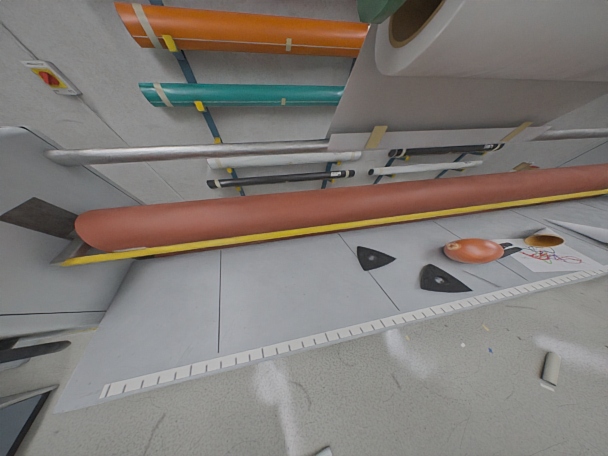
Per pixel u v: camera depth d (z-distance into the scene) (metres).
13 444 0.593
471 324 0.933
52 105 0.822
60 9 0.595
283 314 0.248
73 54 0.691
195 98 0.814
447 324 0.932
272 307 0.255
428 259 0.331
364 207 0.285
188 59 0.765
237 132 1.112
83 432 0.629
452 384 0.740
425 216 0.288
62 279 0.213
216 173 1.392
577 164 0.580
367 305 0.259
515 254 0.343
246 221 0.253
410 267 0.316
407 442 0.617
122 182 1.302
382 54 0.156
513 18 0.111
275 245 0.358
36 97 0.786
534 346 0.854
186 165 1.270
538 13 0.110
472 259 0.283
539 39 0.127
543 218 0.444
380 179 1.873
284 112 1.052
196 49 0.687
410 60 0.135
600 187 0.406
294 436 0.625
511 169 1.672
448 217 0.458
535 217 0.447
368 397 0.707
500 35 0.120
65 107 0.837
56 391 0.714
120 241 0.231
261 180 1.418
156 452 0.595
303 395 0.710
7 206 0.186
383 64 0.158
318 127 1.187
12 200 0.191
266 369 0.776
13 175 0.198
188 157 0.279
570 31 0.124
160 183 1.379
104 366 0.199
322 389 0.725
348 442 0.616
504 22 0.112
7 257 0.175
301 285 0.285
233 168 1.354
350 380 0.748
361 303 0.261
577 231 0.395
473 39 0.121
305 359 0.806
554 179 0.352
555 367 0.765
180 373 0.195
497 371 0.776
